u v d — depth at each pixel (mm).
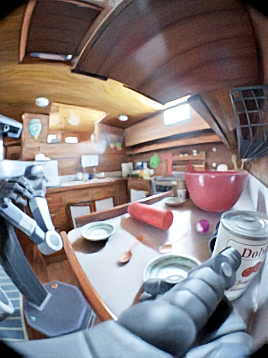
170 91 250
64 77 726
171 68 162
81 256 202
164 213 297
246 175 283
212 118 356
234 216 118
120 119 1811
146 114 1720
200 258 176
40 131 1304
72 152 1687
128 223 371
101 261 193
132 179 1635
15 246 348
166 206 514
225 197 310
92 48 102
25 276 324
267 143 78
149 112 1645
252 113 261
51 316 256
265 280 52
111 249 235
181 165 1653
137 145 2274
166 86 229
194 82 197
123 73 181
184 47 101
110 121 1962
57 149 1520
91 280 141
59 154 1549
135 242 258
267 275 54
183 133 1450
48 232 369
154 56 133
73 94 1041
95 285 132
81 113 2435
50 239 354
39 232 333
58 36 287
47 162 1059
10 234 340
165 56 131
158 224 297
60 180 1571
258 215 99
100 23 56
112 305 97
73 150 1694
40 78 612
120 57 134
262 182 236
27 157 1214
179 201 531
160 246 238
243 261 67
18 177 202
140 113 1686
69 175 1677
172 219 314
